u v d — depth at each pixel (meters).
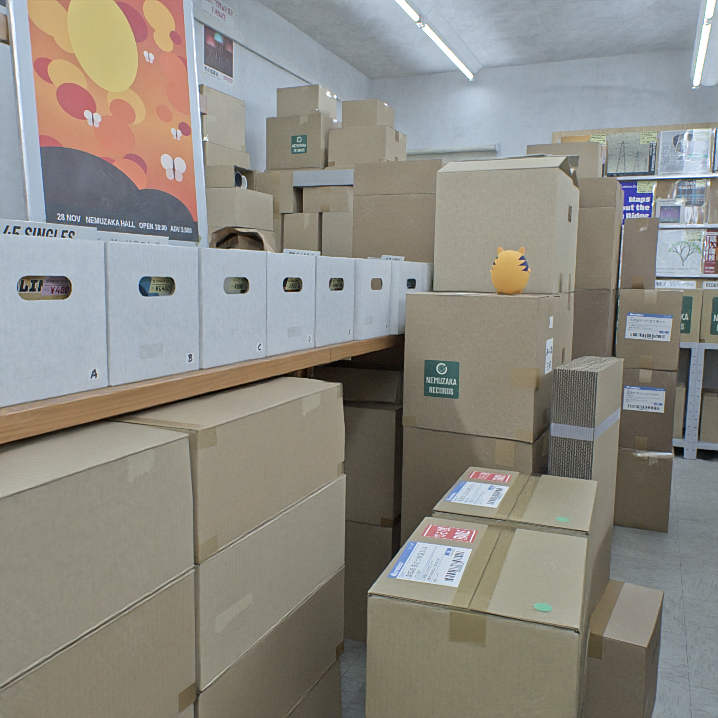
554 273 1.930
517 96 5.233
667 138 4.838
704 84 4.378
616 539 3.089
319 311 1.542
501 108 5.288
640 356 3.141
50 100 1.433
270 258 1.339
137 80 1.673
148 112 1.708
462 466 1.792
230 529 1.013
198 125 1.894
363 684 1.961
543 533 1.236
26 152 1.378
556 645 0.915
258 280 1.303
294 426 1.178
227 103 2.950
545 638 0.919
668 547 3.007
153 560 0.856
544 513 1.341
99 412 0.917
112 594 0.792
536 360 1.687
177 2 1.814
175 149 1.802
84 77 1.518
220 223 2.422
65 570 0.725
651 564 2.824
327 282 1.572
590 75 5.022
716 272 4.785
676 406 4.568
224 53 3.791
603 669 1.644
